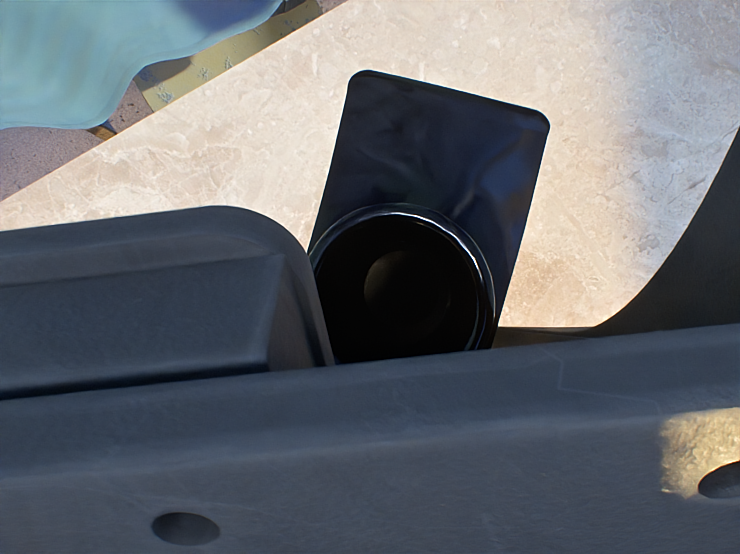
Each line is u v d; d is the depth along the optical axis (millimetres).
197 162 272
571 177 283
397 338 119
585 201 283
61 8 198
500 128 126
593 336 76
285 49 272
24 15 185
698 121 285
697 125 285
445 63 277
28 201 268
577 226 284
